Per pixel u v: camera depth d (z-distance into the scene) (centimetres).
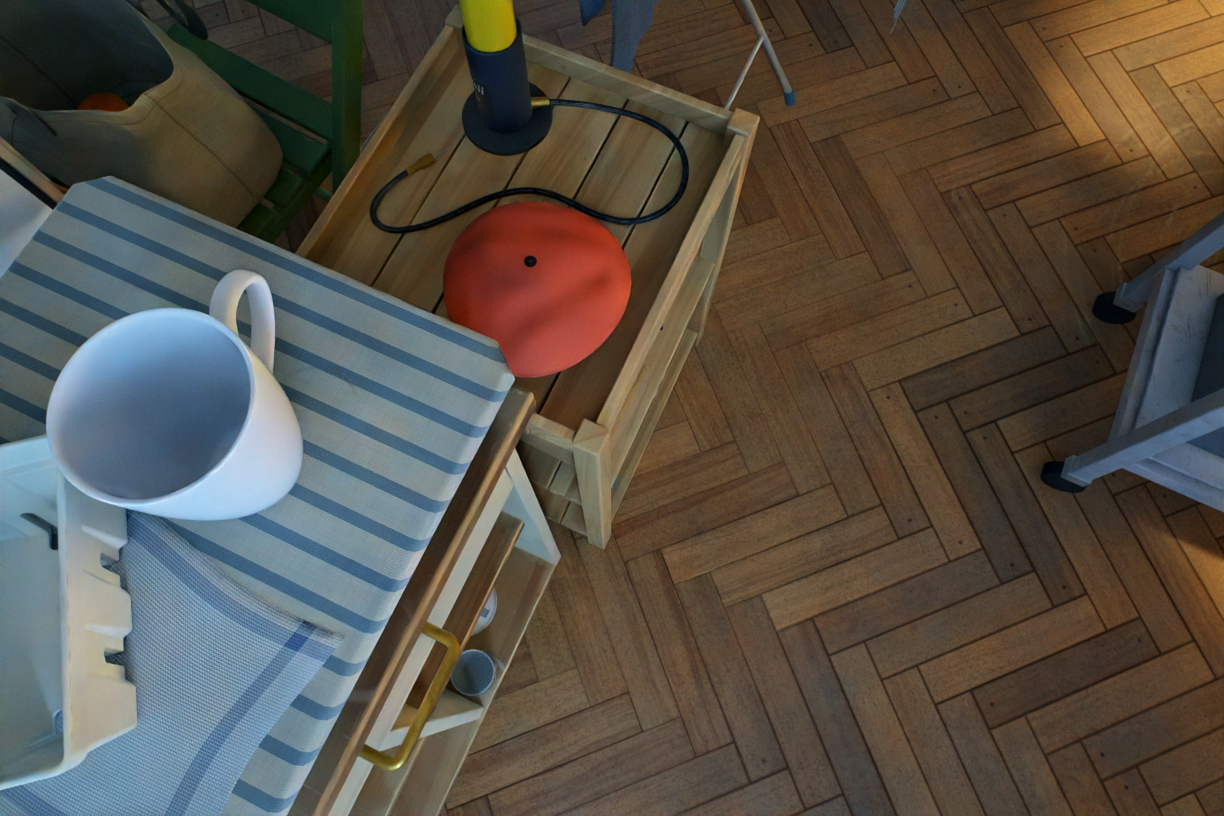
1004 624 130.8
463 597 88.0
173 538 40.6
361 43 92.0
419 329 44.4
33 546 39.8
